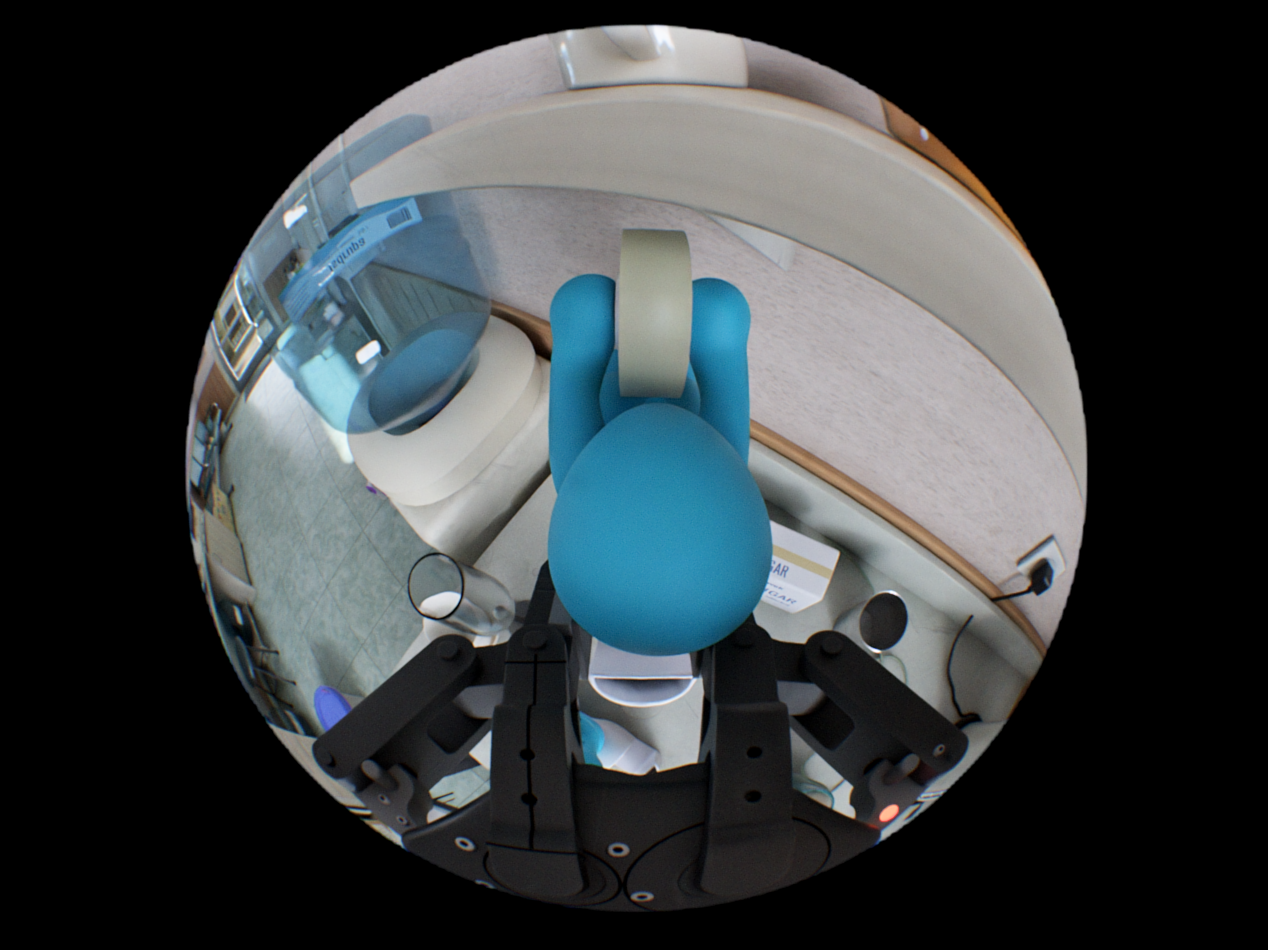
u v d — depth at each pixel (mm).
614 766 348
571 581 58
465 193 371
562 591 60
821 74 68
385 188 75
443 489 436
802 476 402
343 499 1607
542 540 490
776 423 406
